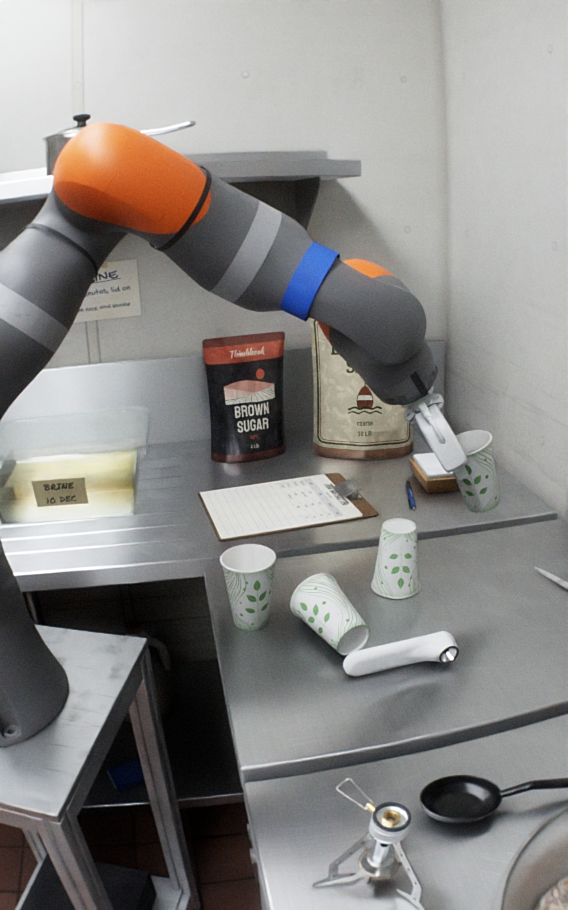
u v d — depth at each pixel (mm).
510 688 821
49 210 788
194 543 1237
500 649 901
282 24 1431
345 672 880
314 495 1404
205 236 770
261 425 1589
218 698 1803
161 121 1476
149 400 1701
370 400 1549
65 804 718
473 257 1570
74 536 1270
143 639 1038
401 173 1617
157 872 1456
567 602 994
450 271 1715
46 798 717
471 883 545
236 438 1580
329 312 820
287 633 970
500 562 1126
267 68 1468
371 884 558
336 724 785
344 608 920
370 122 1557
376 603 1034
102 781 1497
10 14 1302
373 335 830
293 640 954
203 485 1483
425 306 1754
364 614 1007
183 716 1733
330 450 1603
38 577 1147
